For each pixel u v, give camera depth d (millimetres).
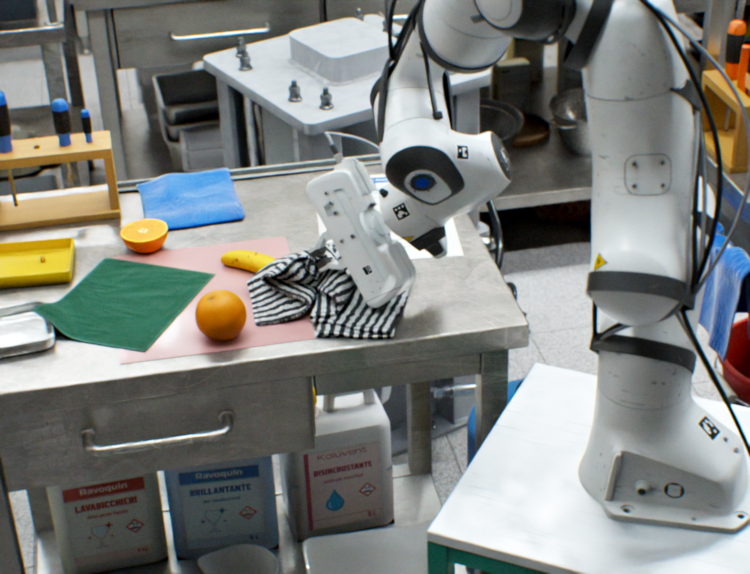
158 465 1983
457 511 1704
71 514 2429
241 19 3263
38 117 4243
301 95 2726
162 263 2119
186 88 3960
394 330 1925
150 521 2480
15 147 2213
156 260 2128
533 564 1630
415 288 2034
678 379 1624
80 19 5232
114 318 1984
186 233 2201
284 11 3273
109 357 1901
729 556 1620
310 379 1960
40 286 2072
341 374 1969
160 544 2515
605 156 1497
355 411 2505
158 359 1892
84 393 1858
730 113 2432
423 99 1816
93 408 1913
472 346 1942
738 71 2321
